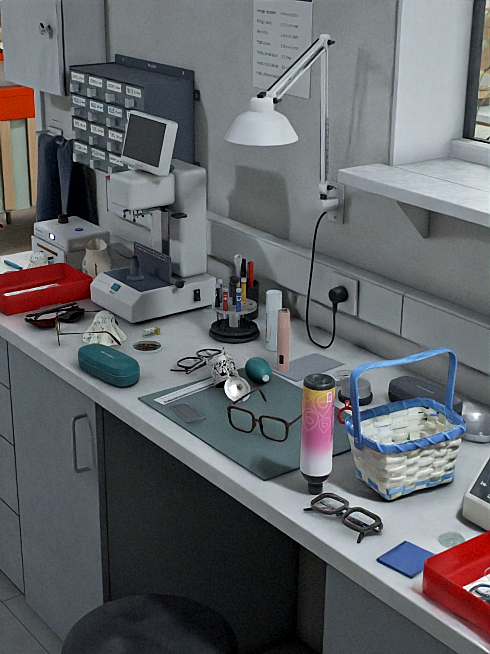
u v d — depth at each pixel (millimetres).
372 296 2393
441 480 1897
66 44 3083
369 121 2349
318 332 2606
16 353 2650
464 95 2381
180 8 2823
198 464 2025
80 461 2484
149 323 2648
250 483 1929
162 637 2073
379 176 2227
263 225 2728
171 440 2088
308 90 2483
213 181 2863
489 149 2312
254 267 2723
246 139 1979
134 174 2616
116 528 2500
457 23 2305
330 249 2540
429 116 2336
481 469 1800
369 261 2441
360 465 1909
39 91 3517
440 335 2250
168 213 2691
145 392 2279
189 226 2673
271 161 2650
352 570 1713
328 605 1820
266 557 2826
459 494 1901
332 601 1808
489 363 2157
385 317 2373
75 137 3055
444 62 2316
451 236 2227
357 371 1819
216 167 2839
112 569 2528
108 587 2540
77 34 3094
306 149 2536
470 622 1564
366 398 2232
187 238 2680
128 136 2658
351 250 2482
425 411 1984
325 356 2464
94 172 3364
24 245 6299
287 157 2597
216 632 2089
